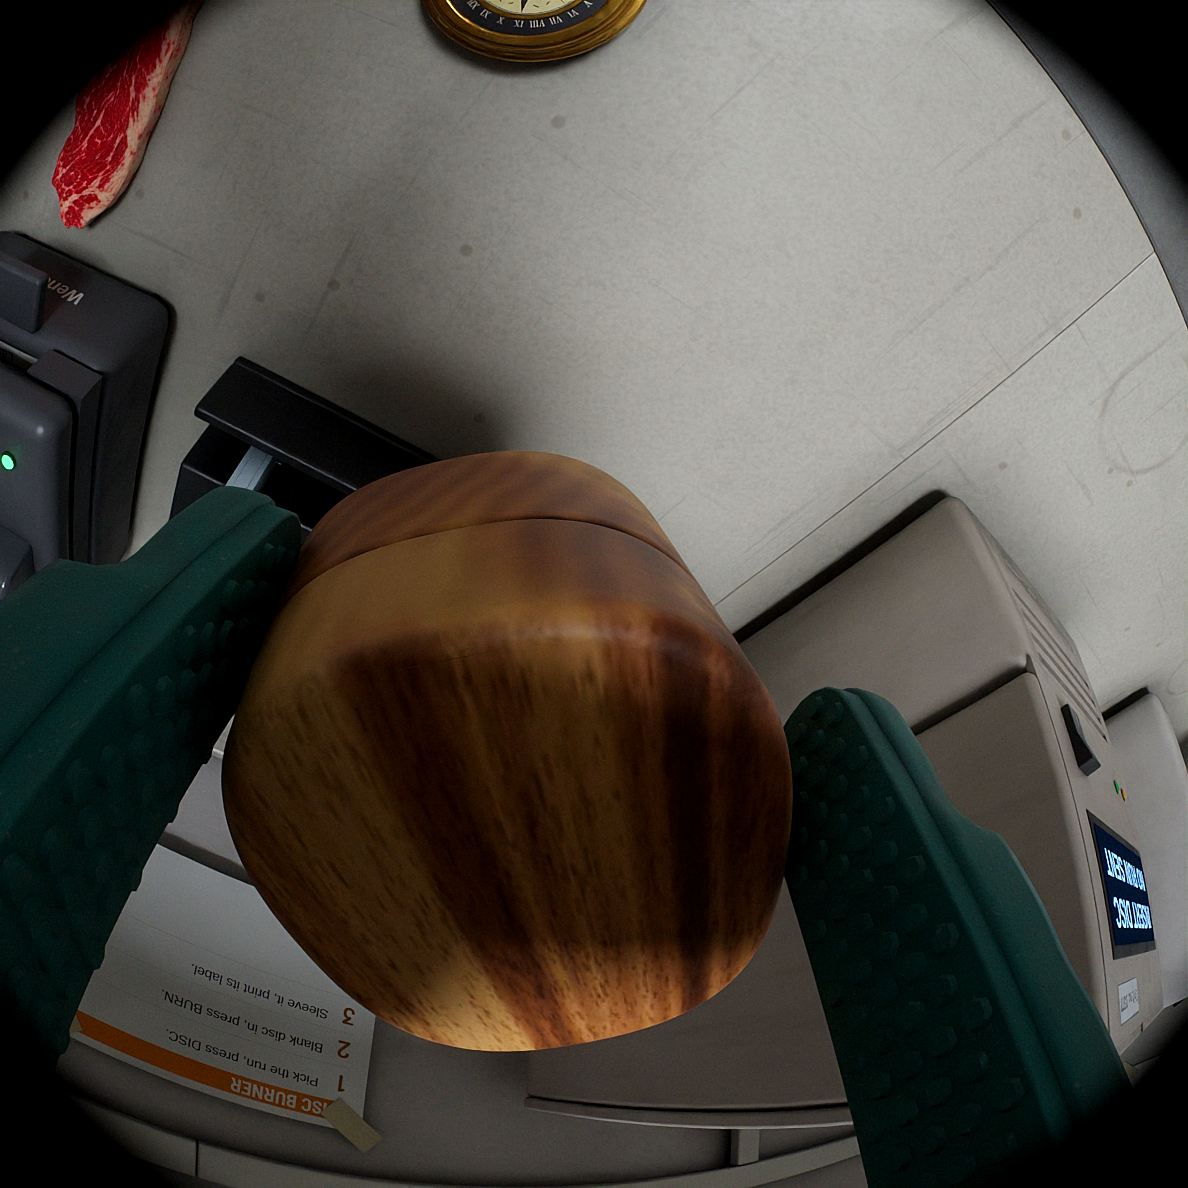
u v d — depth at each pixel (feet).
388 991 0.220
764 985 0.706
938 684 0.710
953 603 0.737
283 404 0.733
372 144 0.534
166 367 0.733
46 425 0.463
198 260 0.618
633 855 0.195
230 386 0.692
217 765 1.125
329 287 0.666
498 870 0.188
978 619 0.694
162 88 0.414
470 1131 0.980
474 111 0.512
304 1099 0.825
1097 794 0.602
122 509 0.834
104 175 0.471
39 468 0.489
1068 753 0.564
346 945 0.199
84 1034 0.634
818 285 0.645
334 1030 0.948
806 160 0.534
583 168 0.564
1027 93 0.403
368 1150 0.842
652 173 0.564
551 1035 0.262
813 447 0.815
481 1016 0.241
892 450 0.805
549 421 0.811
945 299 0.631
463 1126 0.980
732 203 0.583
